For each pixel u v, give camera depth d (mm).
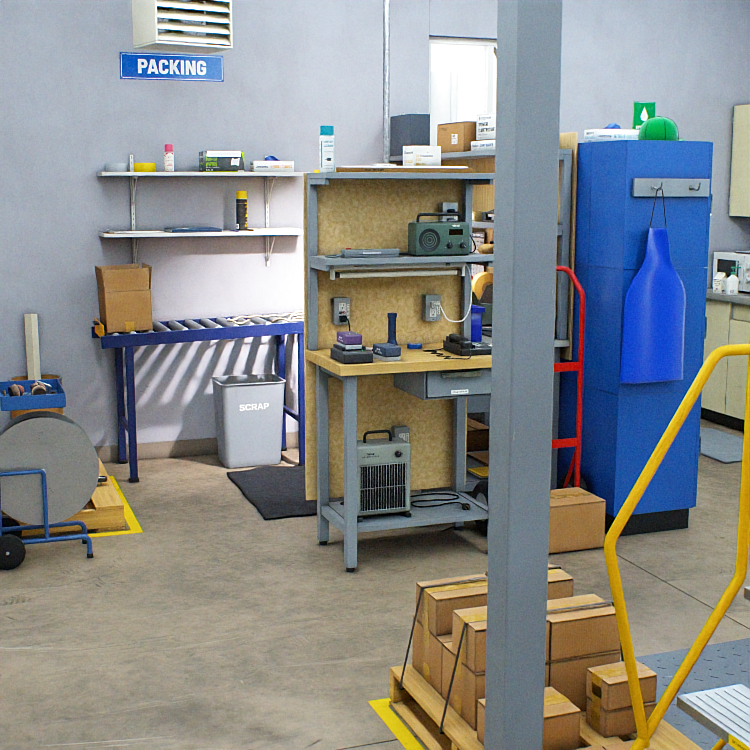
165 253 6706
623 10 7480
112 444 6775
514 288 2320
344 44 6877
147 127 6558
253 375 6872
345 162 6995
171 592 4614
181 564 4956
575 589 4653
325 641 4122
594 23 7423
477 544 5239
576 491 5295
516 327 2335
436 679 3432
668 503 5418
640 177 5090
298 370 6577
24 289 6465
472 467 5889
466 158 6388
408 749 3327
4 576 4793
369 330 5211
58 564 4949
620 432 5263
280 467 6567
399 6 6956
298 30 6768
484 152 5701
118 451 6789
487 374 4940
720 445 7185
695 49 7711
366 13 6893
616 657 3312
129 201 6588
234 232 6558
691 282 5268
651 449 5336
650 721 2599
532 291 2334
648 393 5288
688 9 7645
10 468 4894
